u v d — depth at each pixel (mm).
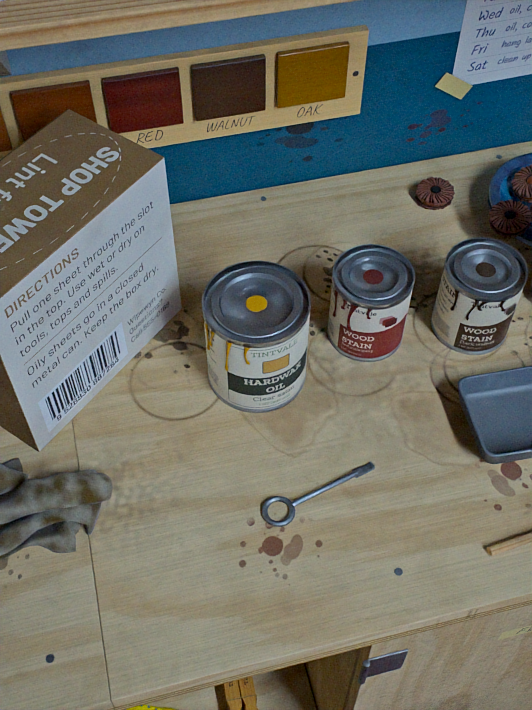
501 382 948
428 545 852
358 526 864
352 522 867
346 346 975
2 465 860
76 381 907
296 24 977
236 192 1153
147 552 848
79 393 924
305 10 966
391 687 1010
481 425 930
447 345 995
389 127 1130
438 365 982
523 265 944
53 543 836
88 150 851
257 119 1049
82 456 911
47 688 772
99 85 960
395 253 952
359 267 944
